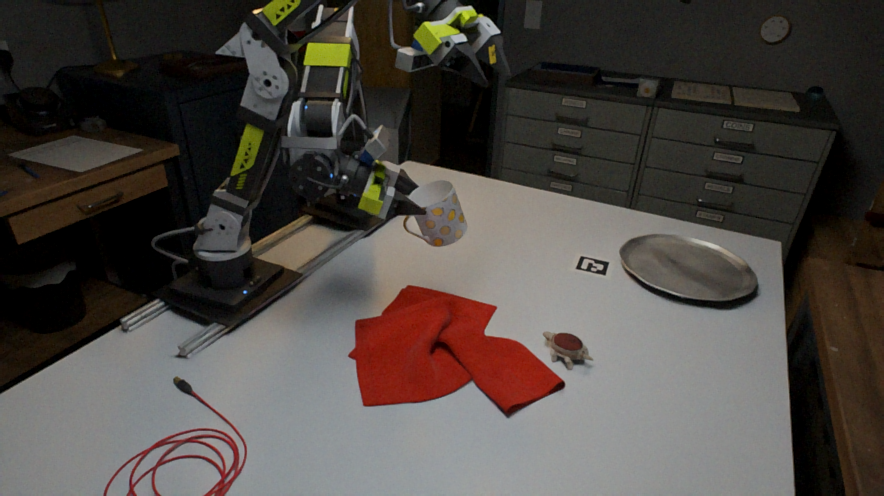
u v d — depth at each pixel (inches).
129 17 85.51
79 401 30.70
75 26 78.85
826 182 88.80
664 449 29.09
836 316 39.56
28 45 74.18
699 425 30.65
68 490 25.88
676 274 43.67
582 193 88.79
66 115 71.10
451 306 37.63
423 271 43.87
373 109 103.34
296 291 40.79
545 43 98.45
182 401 30.91
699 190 80.65
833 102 83.85
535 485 26.87
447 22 28.46
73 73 76.22
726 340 37.42
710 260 45.84
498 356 34.26
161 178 69.09
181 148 73.59
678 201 83.20
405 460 27.88
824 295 41.94
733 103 77.08
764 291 43.00
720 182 78.92
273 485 26.39
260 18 29.69
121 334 35.83
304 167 30.99
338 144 32.06
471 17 28.87
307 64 34.89
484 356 34.14
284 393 31.68
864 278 44.35
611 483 27.13
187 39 95.57
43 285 73.09
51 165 61.38
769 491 27.10
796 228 77.25
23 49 73.77
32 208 56.32
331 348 35.27
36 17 74.25
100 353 34.18
